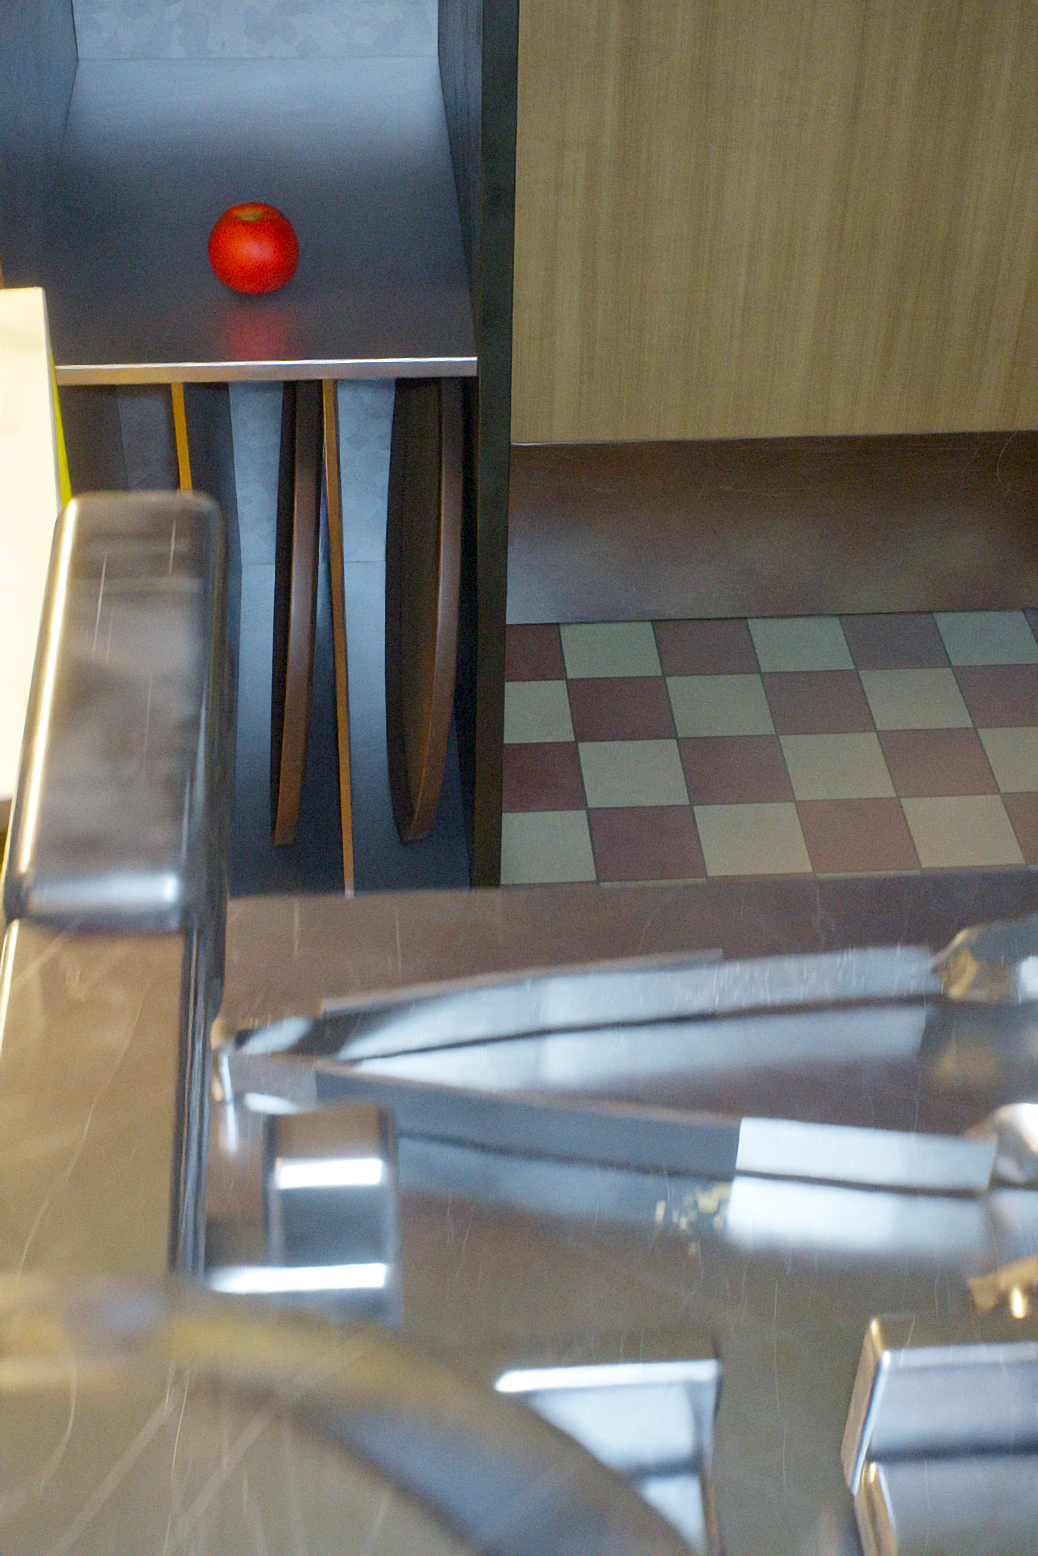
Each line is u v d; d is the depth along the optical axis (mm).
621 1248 526
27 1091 343
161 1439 258
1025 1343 435
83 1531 249
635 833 2003
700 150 1751
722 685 2177
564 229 1787
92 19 1745
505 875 1956
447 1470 261
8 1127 337
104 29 1751
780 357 1883
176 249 1514
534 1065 571
